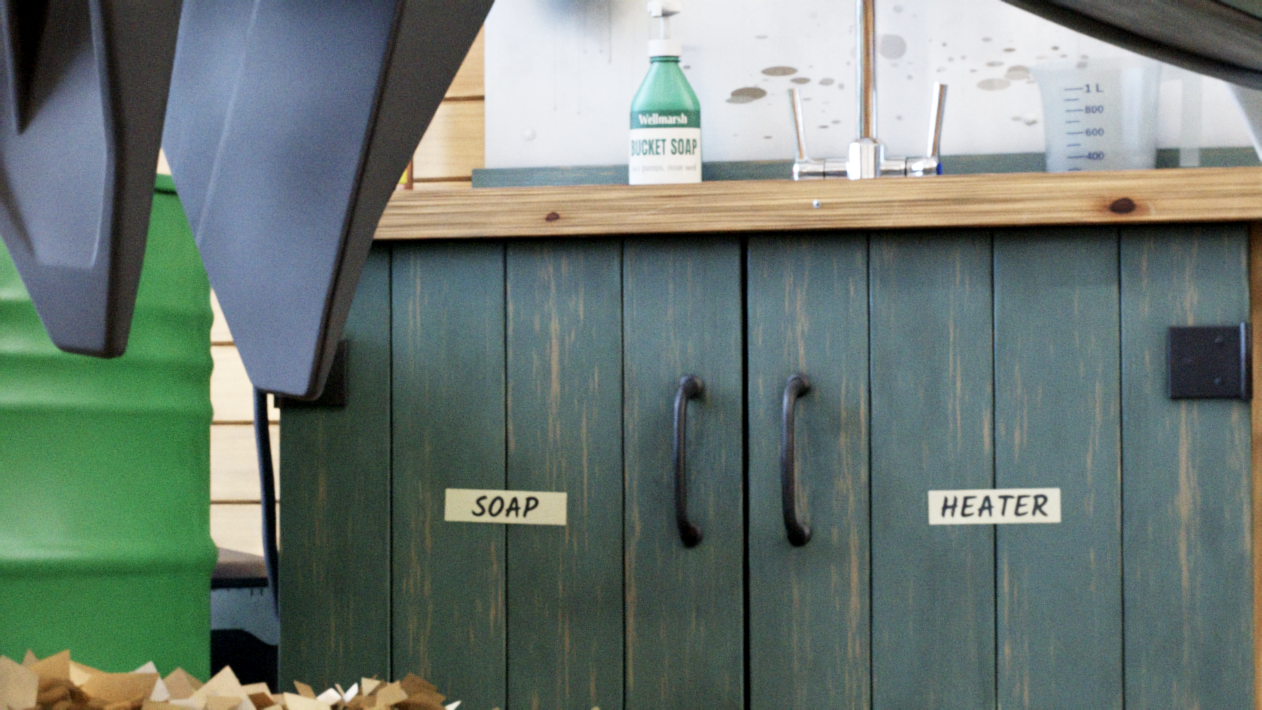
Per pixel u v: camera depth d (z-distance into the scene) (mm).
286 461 3168
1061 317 2977
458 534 3119
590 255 3096
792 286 3044
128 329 477
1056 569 2969
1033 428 2980
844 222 3008
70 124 482
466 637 3113
